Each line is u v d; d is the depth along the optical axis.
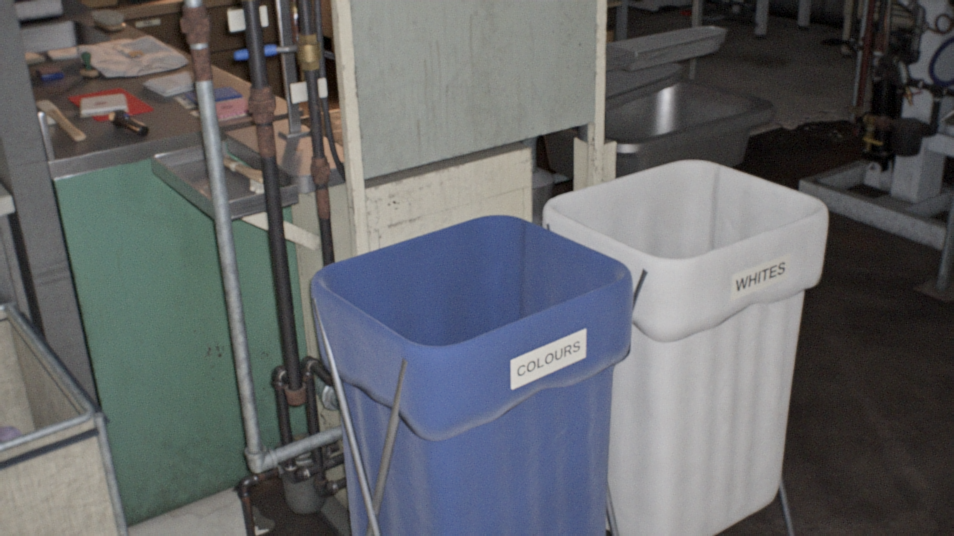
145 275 2.268
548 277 1.879
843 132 5.005
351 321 1.608
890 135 4.002
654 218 2.168
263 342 2.497
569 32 2.025
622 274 1.691
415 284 1.871
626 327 1.709
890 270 3.599
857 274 3.578
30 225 2.087
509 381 1.571
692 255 2.238
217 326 2.412
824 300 3.409
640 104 2.814
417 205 2.000
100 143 2.174
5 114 1.990
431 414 1.522
